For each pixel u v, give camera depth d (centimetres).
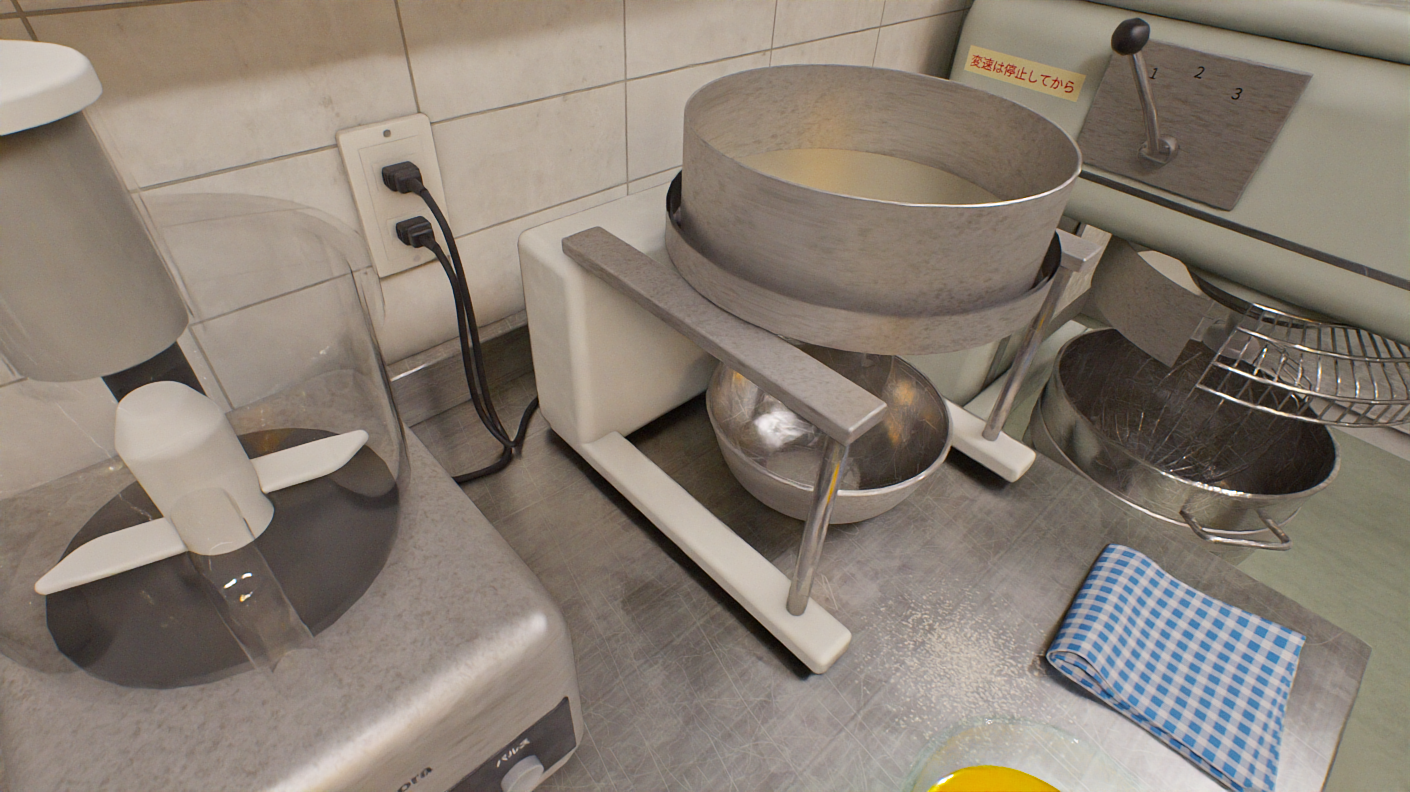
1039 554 55.9
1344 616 152.2
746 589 48.8
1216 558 56.3
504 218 62.6
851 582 53.0
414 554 33.6
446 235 50.8
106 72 39.2
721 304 40.2
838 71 50.9
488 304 66.3
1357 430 200.9
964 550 55.8
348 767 26.7
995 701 46.3
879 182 50.3
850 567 54.1
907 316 36.4
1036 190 45.3
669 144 71.6
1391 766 127.9
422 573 32.8
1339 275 69.7
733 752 43.1
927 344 37.4
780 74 50.1
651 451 62.6
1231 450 113.9
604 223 52.9
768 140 53.1
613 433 59.9
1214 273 79.8
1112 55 75.6
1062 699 46.6
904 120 52.3
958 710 45.7
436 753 29.3
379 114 50.6
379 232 54.5
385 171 51.4
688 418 66.2
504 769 34.2
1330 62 64.9
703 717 44.7
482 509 56.7
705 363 64.5
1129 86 75.6
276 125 46.4
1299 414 75.5
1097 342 115.5
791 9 73.5
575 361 53.2
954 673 47.7
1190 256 79.6
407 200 54.7
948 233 34.1
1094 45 77.2
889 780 42.2
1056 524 58.3
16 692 27.9
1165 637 49.9
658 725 44.1
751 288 38.0
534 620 31.6
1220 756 43.5
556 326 52.7
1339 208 67.6
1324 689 48.0
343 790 26.6
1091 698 46.8
